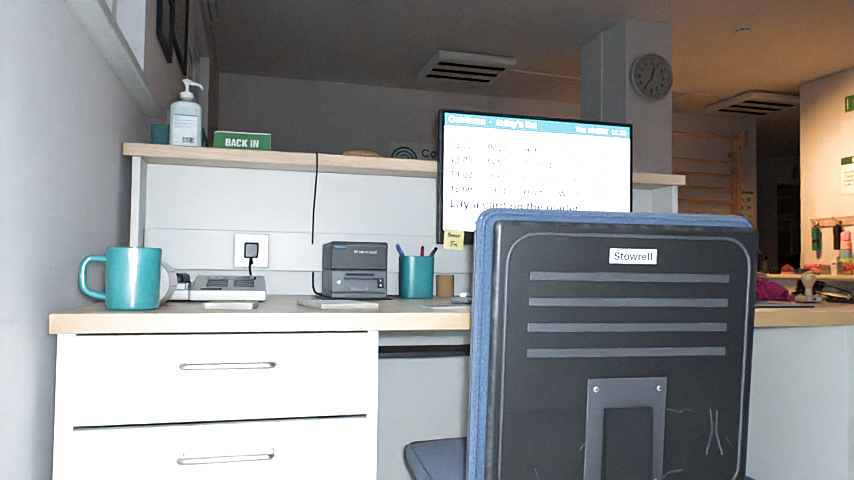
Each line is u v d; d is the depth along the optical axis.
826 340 1.341
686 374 0.923
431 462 1.174
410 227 1.755
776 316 1.207
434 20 4.363
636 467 0.897
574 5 4.086
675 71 5.391
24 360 0.875
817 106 5.529
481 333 0.895
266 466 0.989
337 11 4.234
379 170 1.651
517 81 5.737
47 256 0.964
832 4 4.016
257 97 5.669
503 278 0.864
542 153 1.659
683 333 0.918
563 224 0.878
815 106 5.549
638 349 0.903
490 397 0.873
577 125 1.687
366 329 1.009
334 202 1.704
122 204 1.518
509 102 6.278
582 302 0.884
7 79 0.791
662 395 0.914
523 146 1.646
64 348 0.936
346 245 1.390
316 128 5.792
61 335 0.936
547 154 1.662
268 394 0.994
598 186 1.697
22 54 0.840
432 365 1.758
